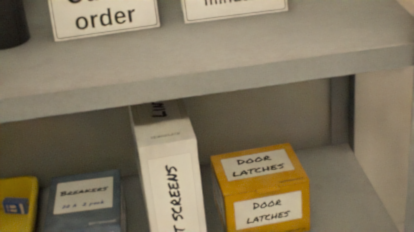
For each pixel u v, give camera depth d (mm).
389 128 1437
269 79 902
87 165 1388
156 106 1073
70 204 1167
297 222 1182
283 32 969
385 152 1463
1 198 1319
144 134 1003
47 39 1024
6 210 1303
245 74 895
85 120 1341
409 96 1407
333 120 1396
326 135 1425
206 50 939
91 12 1013
